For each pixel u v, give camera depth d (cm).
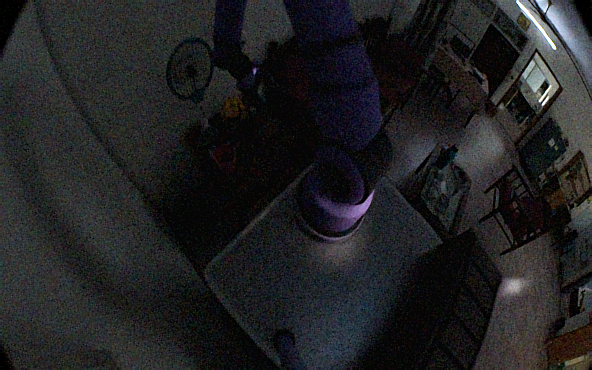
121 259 39.3
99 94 48.0
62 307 11.7
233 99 105.0
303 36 24.7
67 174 26.5
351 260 51.3
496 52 222.7
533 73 257.9
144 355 24.9
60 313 10.7
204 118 90.5
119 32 39.8
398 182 183.6
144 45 52.8
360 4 128.4
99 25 30.5
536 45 126.6
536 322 132.4
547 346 105.6
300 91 128.2
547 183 234.5
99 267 27.4
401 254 53.6
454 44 232.7
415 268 52.4
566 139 142.7
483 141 253.8
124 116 65.1
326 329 43.9
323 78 25.9
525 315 138.2
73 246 21.0
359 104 26.6
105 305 23.0
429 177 134.3
